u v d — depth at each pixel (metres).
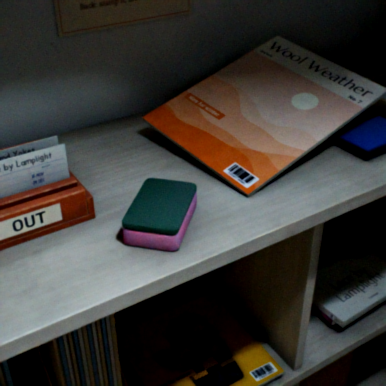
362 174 0.714
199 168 0.728
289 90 0.792
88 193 0.625
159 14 0.808
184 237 0.606
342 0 0.995
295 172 0.719
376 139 0.764
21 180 0.605
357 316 0.990
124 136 0.805
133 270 0.561
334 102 0.765
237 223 0.627
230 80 0.820
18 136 0.781
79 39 0.762
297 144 0.716
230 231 0.614
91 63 0.789
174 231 0.569
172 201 0.610
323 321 1.025
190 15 0.840
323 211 0.651
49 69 0.759
